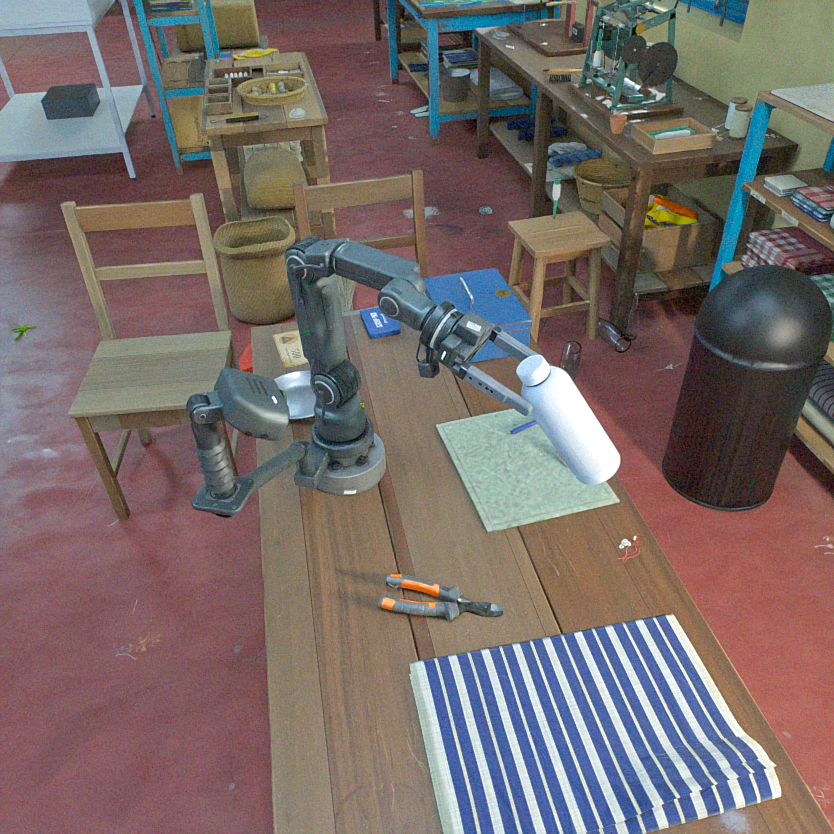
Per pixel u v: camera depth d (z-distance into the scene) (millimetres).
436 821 909
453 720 1004
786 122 2795
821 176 2524
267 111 3395
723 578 2118
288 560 1238
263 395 826
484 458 1412
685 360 2960
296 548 1258
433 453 1435
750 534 2242
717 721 989
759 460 2187
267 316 3248
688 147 2701
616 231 3239
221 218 4197
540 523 1283
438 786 937
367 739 992
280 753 982
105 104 5204
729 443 2162
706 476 2270
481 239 3877
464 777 945
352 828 906
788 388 2022
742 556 2178
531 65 3699
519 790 931
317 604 1166
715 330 2021
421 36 6569
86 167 4898
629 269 2937
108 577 2198
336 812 921
